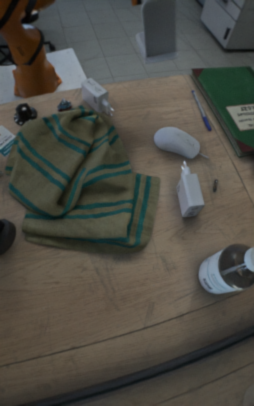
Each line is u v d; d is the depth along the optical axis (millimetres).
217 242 498
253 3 1829
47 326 405
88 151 541
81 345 398
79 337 403
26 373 369
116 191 504
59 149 537
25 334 395
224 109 626
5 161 529
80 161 513
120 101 630
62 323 410
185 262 476
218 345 393
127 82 663
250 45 2259
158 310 435
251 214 531
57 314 415
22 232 469
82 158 518
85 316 419
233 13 1962
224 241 500
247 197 548
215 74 686
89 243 471
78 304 426
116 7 2496
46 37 2156
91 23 2311
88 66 2007
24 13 590
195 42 2321
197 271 470
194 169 564
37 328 402
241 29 2057
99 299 434
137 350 403
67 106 567
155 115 620
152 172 550
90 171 496
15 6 553
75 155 523
